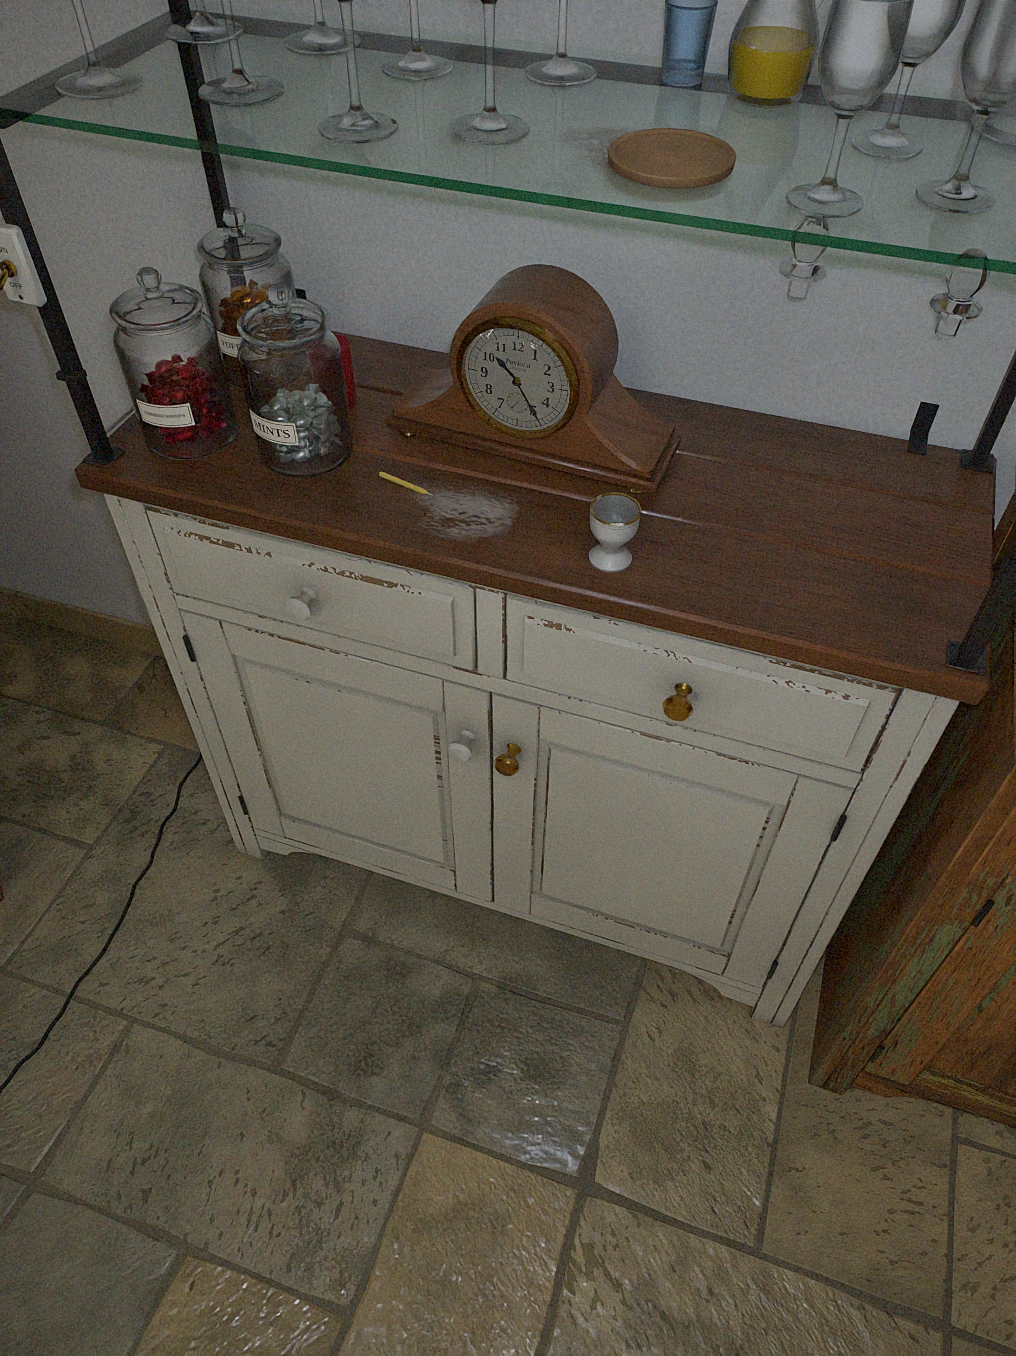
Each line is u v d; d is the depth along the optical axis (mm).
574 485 1052
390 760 1305
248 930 1576
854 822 1081
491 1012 1489
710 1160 1353
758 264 1047
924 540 995
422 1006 1494
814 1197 1323
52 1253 1276
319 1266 1267
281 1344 1212
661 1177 1338
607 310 1001
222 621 1207
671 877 1281
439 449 1094
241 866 1654
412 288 1204
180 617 1232
